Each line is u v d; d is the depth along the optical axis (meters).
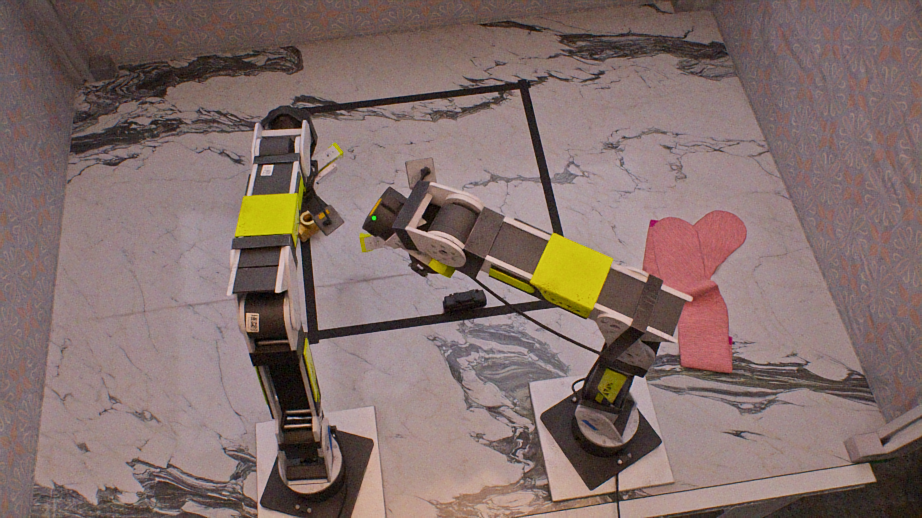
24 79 1.391
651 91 1.604
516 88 1.610
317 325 1.359
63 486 1.231
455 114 1.579
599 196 1.482
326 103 1.595
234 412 1.286
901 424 1.160
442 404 1.289
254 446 1.259
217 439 1.265
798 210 1.449
